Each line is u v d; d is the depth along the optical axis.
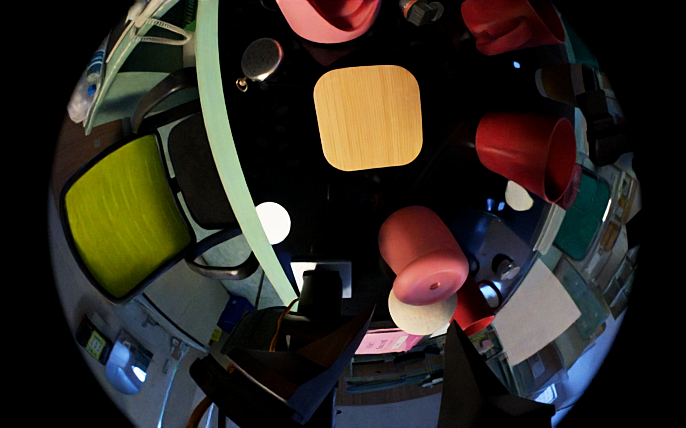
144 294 0.584
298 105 0.142
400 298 0.144
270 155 0.167
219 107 0.142
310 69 0.124
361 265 0.244
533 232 0.220
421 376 1.435
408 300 0.143
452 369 0.056
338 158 0.161
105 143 0.370
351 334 0.070
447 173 0.174
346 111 0.139
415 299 0.144
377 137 0.150
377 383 1.484
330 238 0.220
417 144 0.152
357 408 1.852
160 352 0.646
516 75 0.098
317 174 0.178
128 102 0.202
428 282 0.132
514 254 0.247
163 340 0.743
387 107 0.136
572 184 0.089
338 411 1.751
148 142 0.307
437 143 0.158
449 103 0.135
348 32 0.089
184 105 0.361
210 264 1.358
